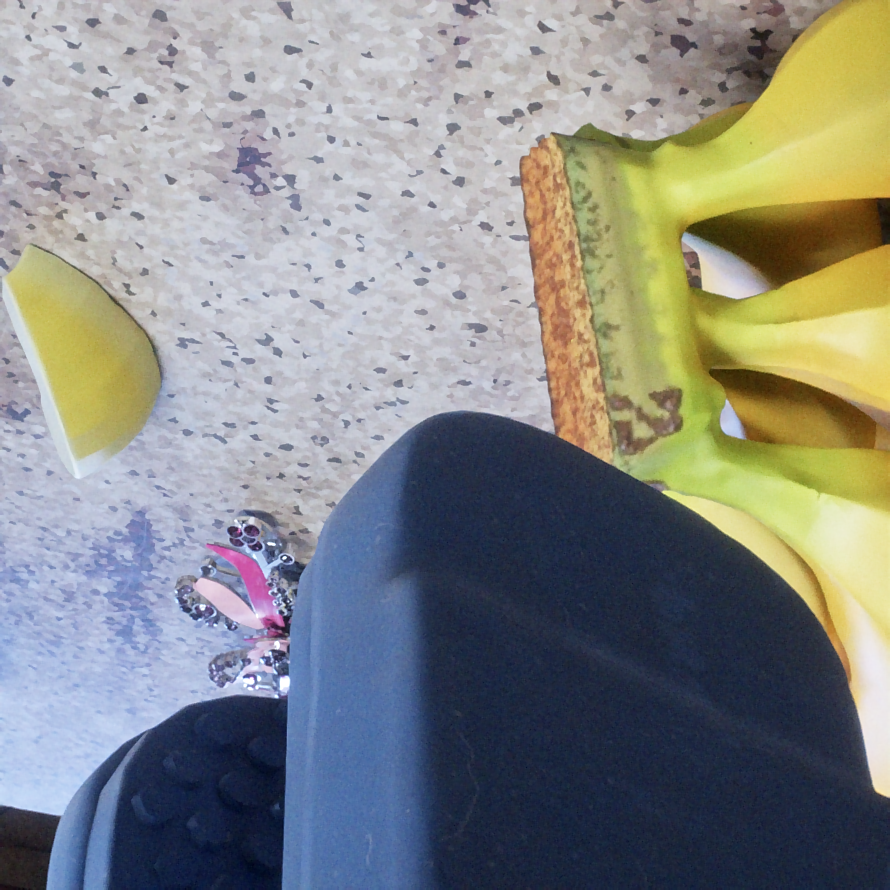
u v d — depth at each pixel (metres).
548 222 0.314
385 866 0.096
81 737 0.680
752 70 0.364
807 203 0.336
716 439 0.303
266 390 0.480
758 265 0.341
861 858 0.115
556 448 0.129
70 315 0.448
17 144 0.418
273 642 0.559
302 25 0.374
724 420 0.343
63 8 0.381
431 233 0.420
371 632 0.109
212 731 0.140
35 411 0.506
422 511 0.116
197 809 0.136
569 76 0.374
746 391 0.330
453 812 0.097
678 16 0.356
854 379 0.308
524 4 0.360
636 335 0.301
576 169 0.309
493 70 0.376
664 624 0.123
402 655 0.105
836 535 0.302
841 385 0.313
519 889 0.096
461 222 0.415
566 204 0.309
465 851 0.096
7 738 0.693
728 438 0.305
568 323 0.309
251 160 0.410
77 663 0.630
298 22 0.374
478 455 0.123
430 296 0.438
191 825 0.134
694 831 0.107
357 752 0.103
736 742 0.116
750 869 0.108
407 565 0.113
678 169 0.309
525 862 0.098
